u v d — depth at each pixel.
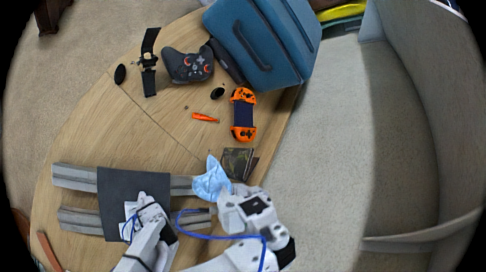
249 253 0.099
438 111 0.149
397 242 0.143
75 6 0.361
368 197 0.251
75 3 0.343
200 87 0.409
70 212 0.135
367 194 0.257
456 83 0.063
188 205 0.370
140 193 0.241
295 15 0.362
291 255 0.112
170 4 1.086
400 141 0.261
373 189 0.253
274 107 0.646
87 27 0.557
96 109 0.221
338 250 0.220
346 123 0.408
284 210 0.360
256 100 0.568
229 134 0.477
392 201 0.206
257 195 0.170
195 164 0.394
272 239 0.113
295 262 0.252
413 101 0.275
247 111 0.505
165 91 0.340
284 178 0.426
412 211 0.159
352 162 0.327
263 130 0.590
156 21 1.022
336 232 0.249
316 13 0.728
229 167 0.410
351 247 0.207
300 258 0.253
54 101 0.461
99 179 0.192
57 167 0.126
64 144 0.161
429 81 0.170
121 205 0.218
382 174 0.257
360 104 0.411
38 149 0.342
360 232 0.216
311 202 0.332
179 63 0.328
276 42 0.352
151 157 0.313
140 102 0.296
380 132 0.316
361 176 0.291
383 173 0.256
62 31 0.363
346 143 0.370
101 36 0.685
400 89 0.327
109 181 0.207
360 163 0.311
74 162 0.178
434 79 0.142
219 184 0.249
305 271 0.225
